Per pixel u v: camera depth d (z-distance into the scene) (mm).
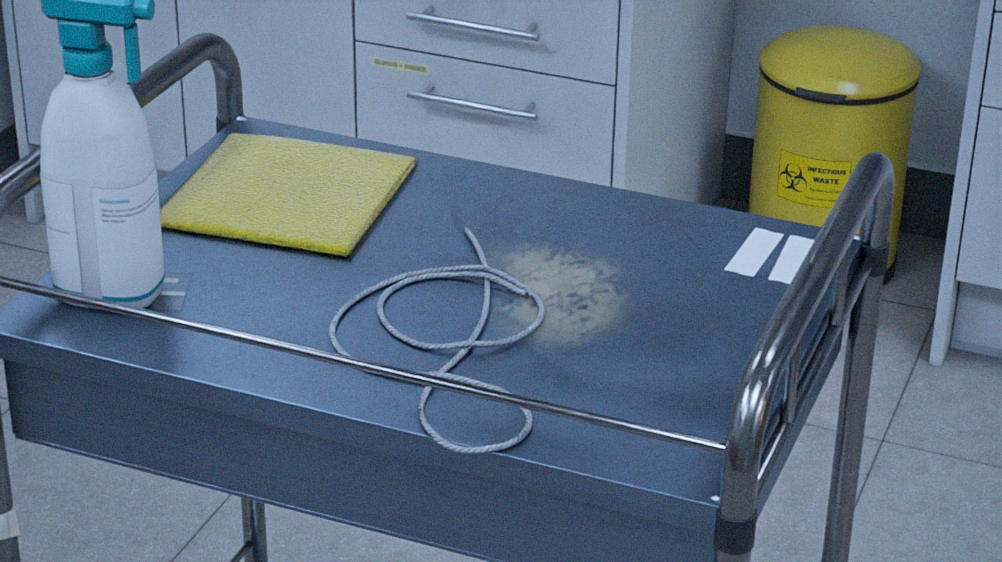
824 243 1486
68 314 1577
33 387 1588
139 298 1573
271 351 1533
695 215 1735
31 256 3290
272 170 1776
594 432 1444
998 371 3025
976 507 2724
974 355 3063
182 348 1535
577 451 1423
